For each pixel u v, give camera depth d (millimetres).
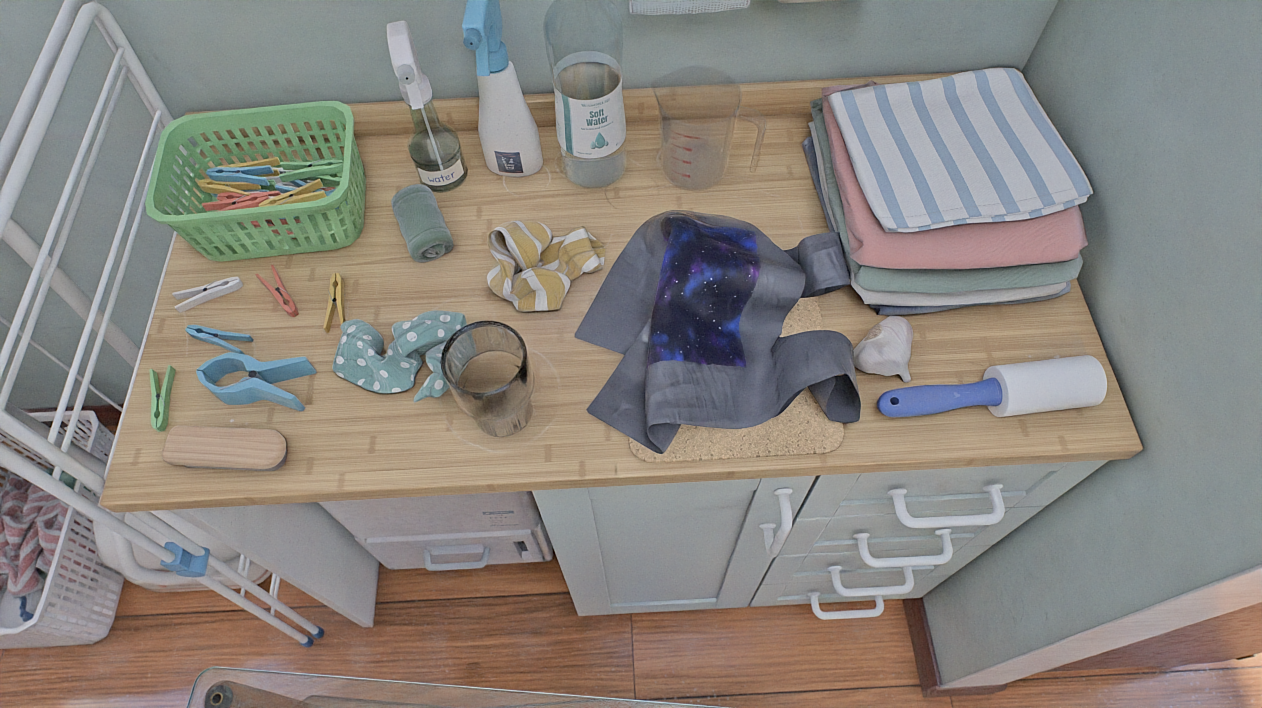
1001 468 853
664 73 981
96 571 1530
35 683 1489
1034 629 1047
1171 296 754
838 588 1185
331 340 878
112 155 1057
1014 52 978
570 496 865
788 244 927
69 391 755
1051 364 788
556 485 805
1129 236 811
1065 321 868
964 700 1437
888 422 815
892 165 842
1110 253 844
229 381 856
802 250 864
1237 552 688
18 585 1456
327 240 916
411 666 1488
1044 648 1018
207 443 786
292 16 886
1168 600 776
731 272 816
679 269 810
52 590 1362
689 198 964
